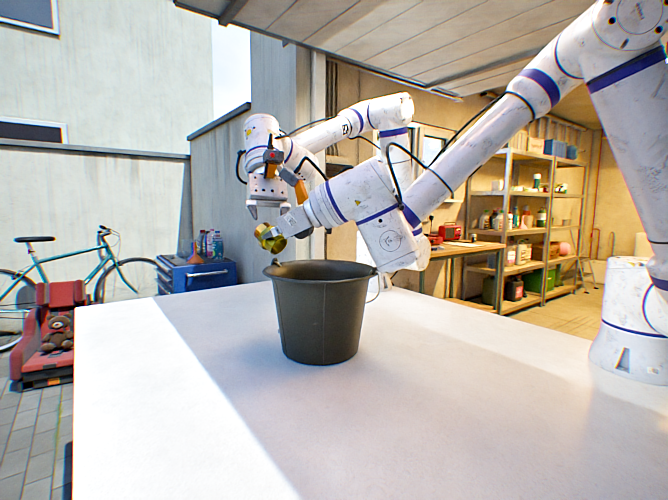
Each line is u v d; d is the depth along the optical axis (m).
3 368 2.514
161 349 0.979
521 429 0.650
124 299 3.651
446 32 1.724
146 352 0.959
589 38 0.628
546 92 0.754
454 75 2.302
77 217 3.345
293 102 1.994
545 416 0.691
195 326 1.161
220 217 3.166
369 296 1.558
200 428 0.642
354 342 0.927
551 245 4.491
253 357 0.936
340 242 2.837
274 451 0.585
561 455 0.584
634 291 0.822
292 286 0.850
